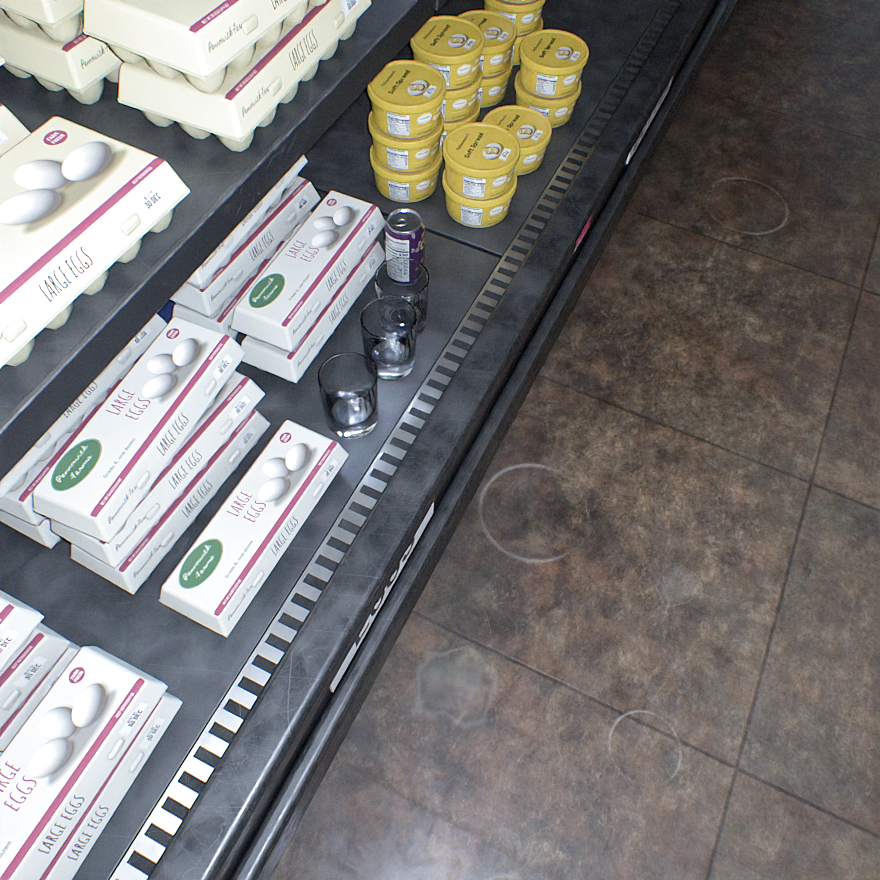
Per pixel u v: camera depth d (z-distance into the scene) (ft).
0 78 2.897
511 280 4.117
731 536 4.978
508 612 4.656
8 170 2.283
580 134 5.019
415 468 3.458
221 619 3.020
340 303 3.944
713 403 5.542
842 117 7.415
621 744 4.270
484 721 4.312
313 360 3.973
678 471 5.227
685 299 6.076
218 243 2.616
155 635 3.182
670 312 5.998
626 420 5.438
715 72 7.747
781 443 5.376
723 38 8.082
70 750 2.506
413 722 4.296
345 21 2.942
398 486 3.406
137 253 2.430
